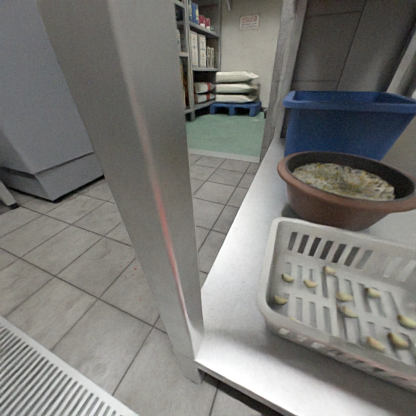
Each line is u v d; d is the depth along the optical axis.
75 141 0.950
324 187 0.514
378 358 0.194
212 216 0.850
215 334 0.292
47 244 0.721
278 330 0.269
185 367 0.320
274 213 0.541
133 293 0.555
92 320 0.495
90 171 1.070
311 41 0.902
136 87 0.068
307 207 0.472
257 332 0.293
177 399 0.373
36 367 0.417
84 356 0.432
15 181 0.959
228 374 0.253
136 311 0.512
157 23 0.070
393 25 0.783
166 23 0.074
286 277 0.351
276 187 0.664
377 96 0.836
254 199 0.602
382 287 0.349
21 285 0.581
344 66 0.907
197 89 2.721
